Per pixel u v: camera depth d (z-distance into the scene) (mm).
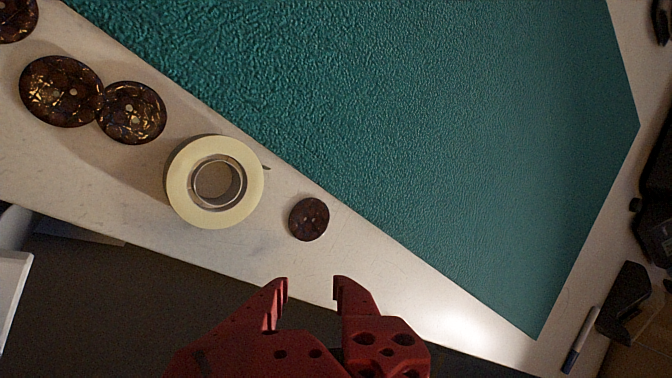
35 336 922
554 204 450
